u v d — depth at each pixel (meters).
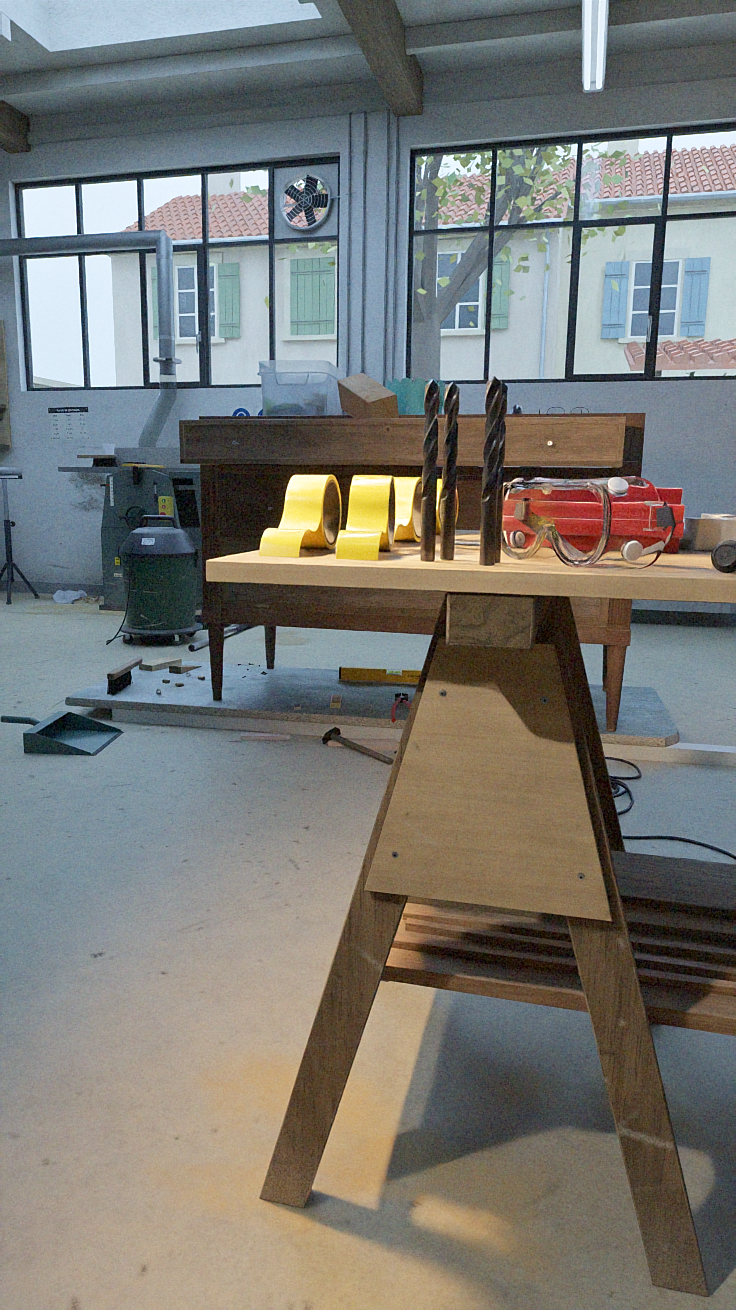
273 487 2.593
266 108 4.938
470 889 0.794
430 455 0.718
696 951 0.918
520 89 4.592
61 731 2.651
